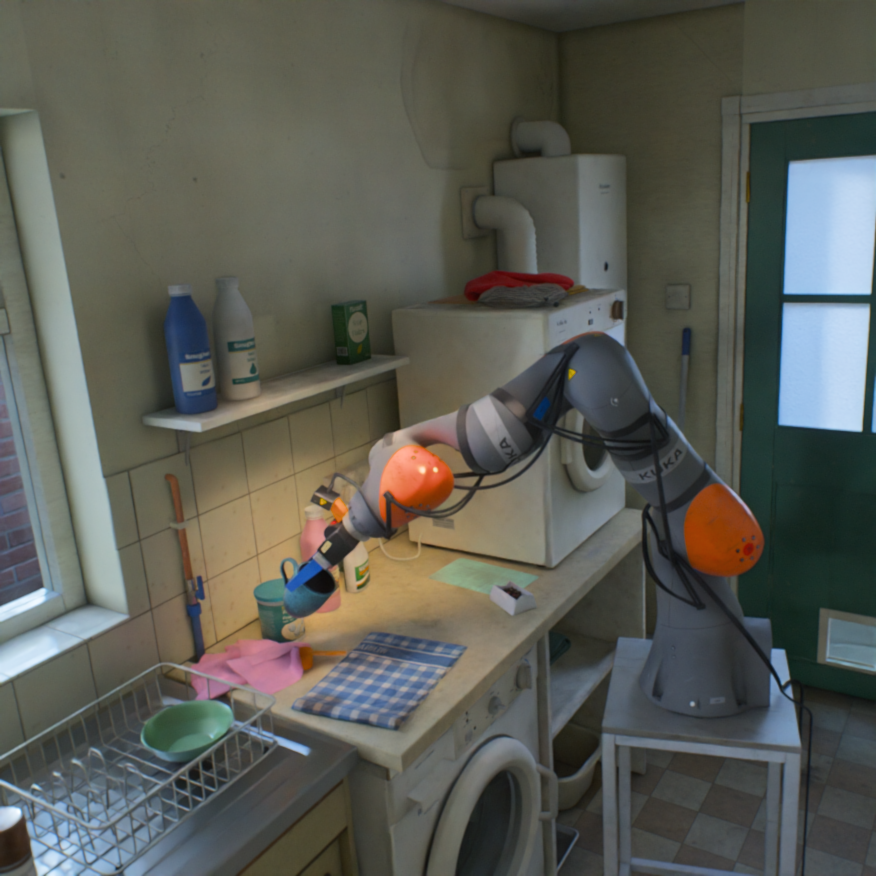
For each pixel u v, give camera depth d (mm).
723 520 1621
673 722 1729
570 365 1526
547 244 2790
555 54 3118
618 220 2970
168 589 1858
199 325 1715
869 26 2617
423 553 2415
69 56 1564
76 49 1574
